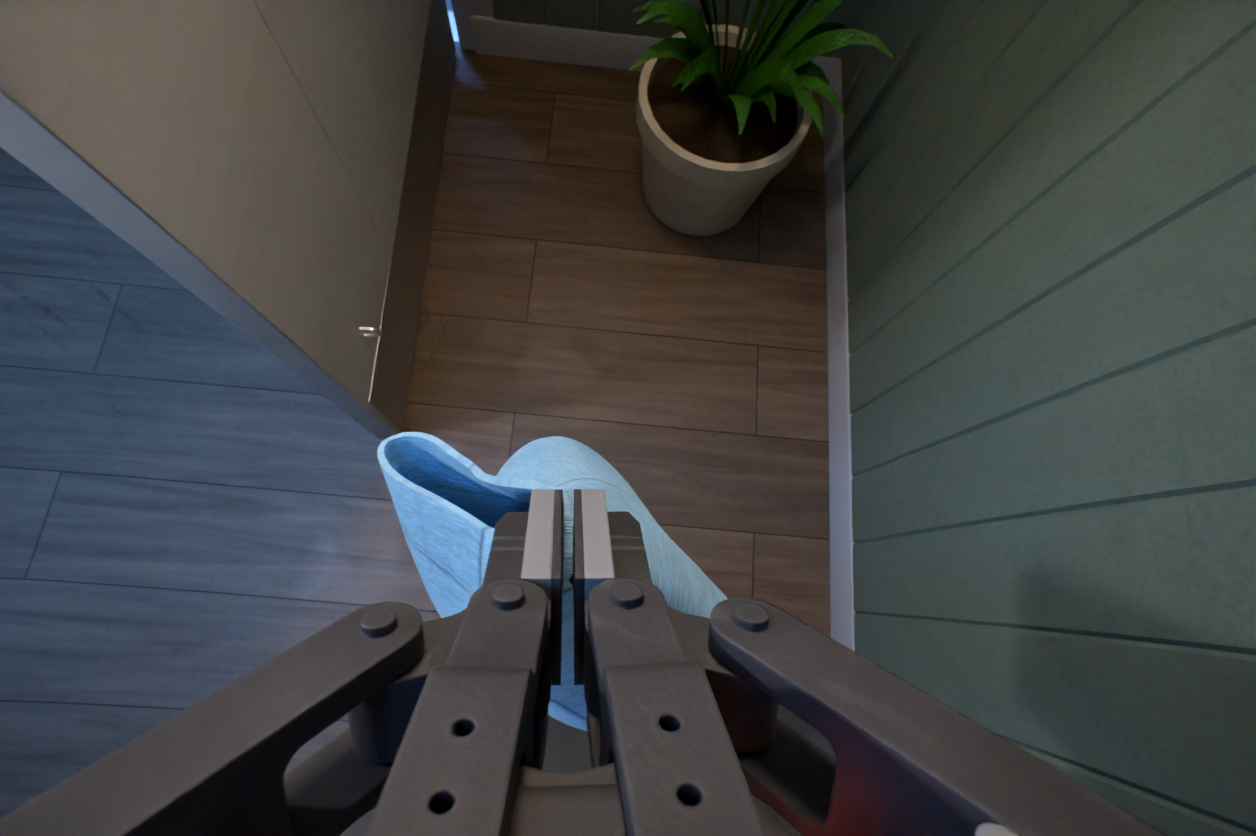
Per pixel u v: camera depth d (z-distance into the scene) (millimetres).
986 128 802
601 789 70
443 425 1191
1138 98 579
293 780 92
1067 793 70
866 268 1124
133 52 442
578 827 66
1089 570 580
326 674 84
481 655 88
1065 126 664
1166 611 505
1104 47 625
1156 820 503
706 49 957
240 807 74
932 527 839
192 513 1127
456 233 1297
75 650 1061
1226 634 461
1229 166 491
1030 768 73
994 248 762
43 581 1086
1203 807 471
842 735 80
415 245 1176
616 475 314
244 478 1147
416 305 1210
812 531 1174
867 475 1046
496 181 1333
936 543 827
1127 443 552
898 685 85
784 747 99
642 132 1106
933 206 913
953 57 897
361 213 891
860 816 80
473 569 174
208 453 1155
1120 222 582
